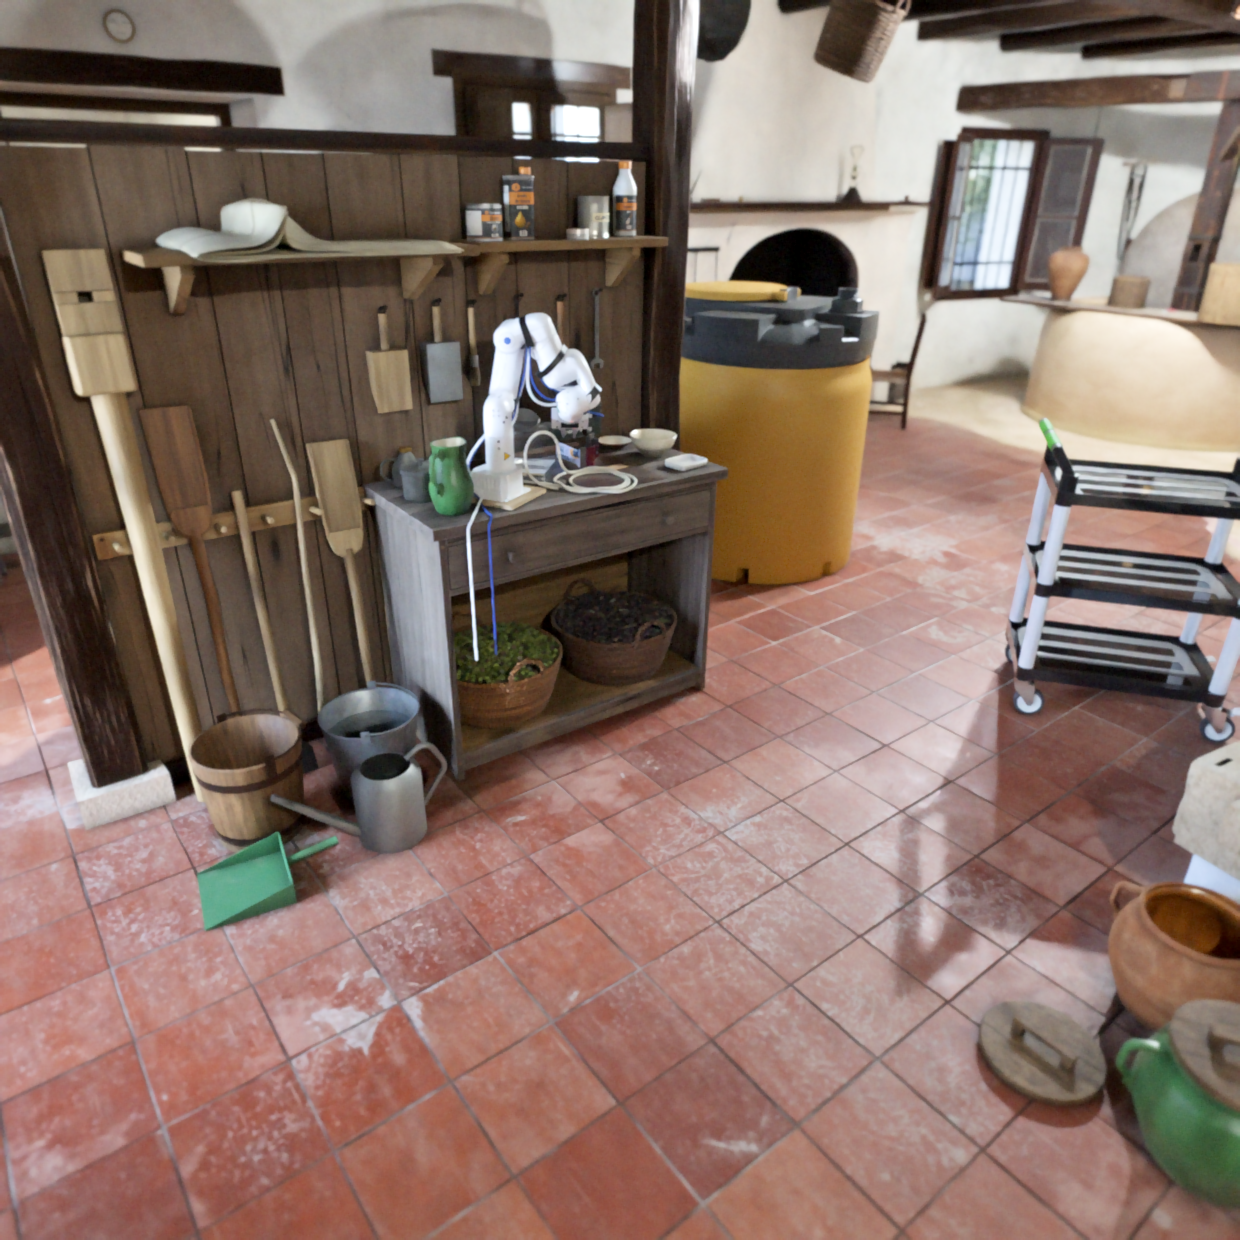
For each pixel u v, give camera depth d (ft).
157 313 7.550
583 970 6.994
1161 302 23.572
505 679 9.244
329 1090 6.051
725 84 18.830
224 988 6.810
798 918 7.509
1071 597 9.714
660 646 10.290
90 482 7.711
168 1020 6.545
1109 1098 6.042
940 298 26.647
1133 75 21.683
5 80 12.659
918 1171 5.583
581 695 10.190
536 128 17.489
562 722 9.753
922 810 8.830
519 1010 6.650
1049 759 9.639
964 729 10.161
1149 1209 5.393
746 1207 5.376
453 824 8.578
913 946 7.242
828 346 12.383
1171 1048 5.398
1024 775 9.372
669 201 9.827
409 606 9.090
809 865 8.100
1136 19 21.602
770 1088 6.089
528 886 7.827
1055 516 9.455
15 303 6.845
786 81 19.764
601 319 10.084
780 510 13.294
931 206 25.165
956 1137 5.786
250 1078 6.127
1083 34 22.556
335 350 8.509
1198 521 16.643
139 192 7.177
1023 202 26.857
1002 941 7.297
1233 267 19.037
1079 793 9.097
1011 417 24.109
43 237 6.925
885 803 8.927
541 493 8.806
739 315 12.483
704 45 14.431
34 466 7.275
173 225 7.391
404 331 8.829
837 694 10.841
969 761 9.594
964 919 7.514
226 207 7.483
